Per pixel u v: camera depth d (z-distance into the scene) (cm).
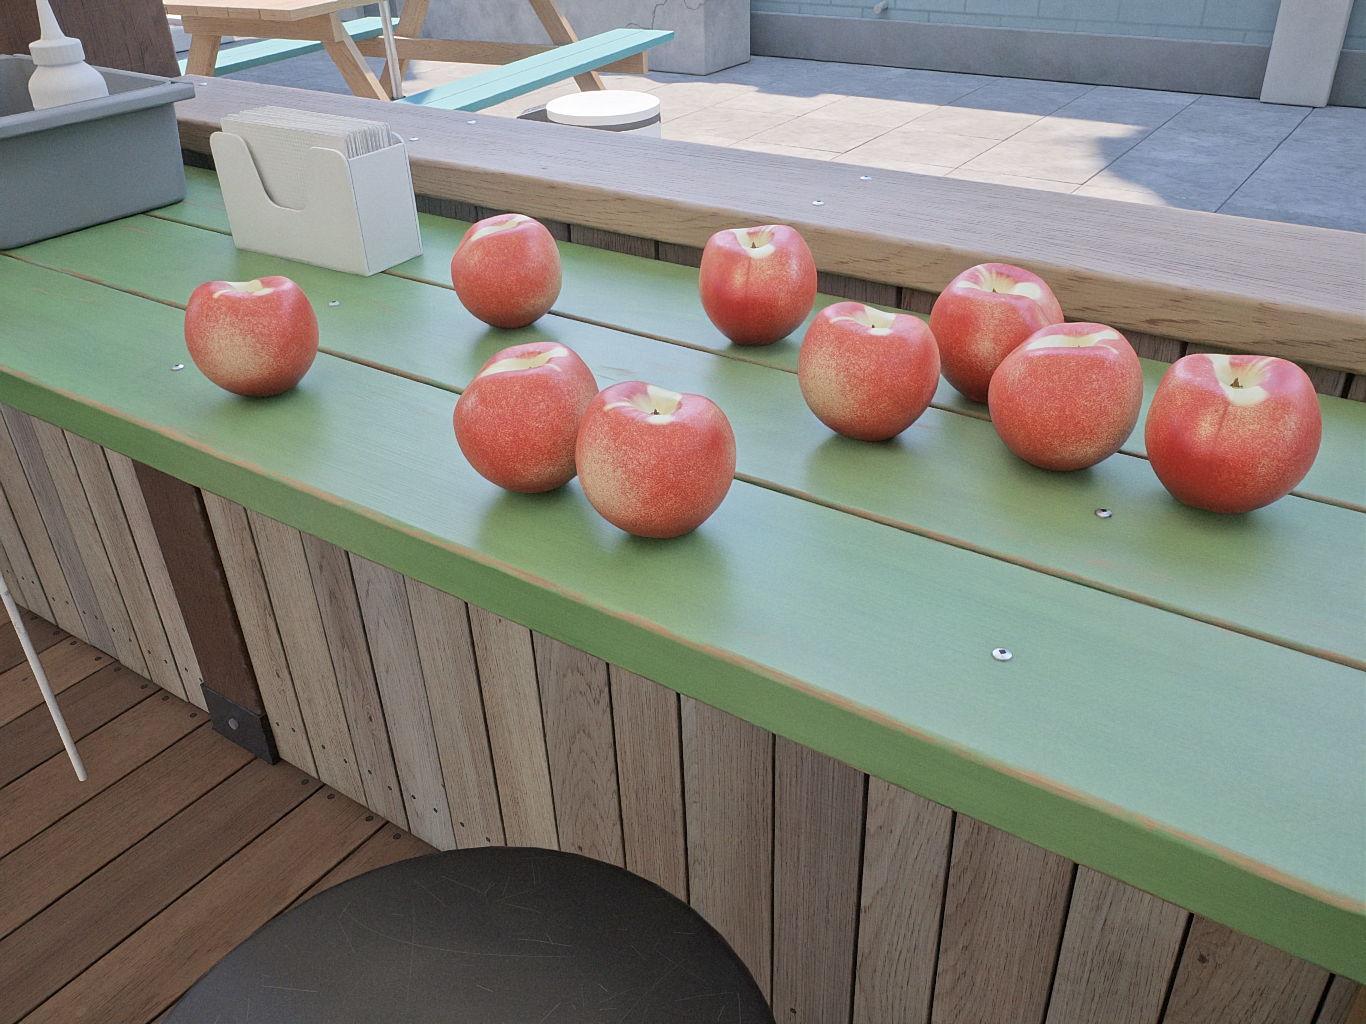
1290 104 531.0
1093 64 578.4
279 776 177.3
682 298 82.4
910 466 60.4
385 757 158.8
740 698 48.1
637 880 64.2
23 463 185.7
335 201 86.3
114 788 176.2
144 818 170.6
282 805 172.0
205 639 173.0
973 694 44.9
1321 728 42.6
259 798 173.4
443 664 138.6
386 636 143.8
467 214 101.7
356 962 60.4
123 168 101.9
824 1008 125.4
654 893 63.4
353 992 58.9
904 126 521.5
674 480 50.6
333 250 89.0
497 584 54.5
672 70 643.9
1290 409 50.8
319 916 62.8
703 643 48.2
